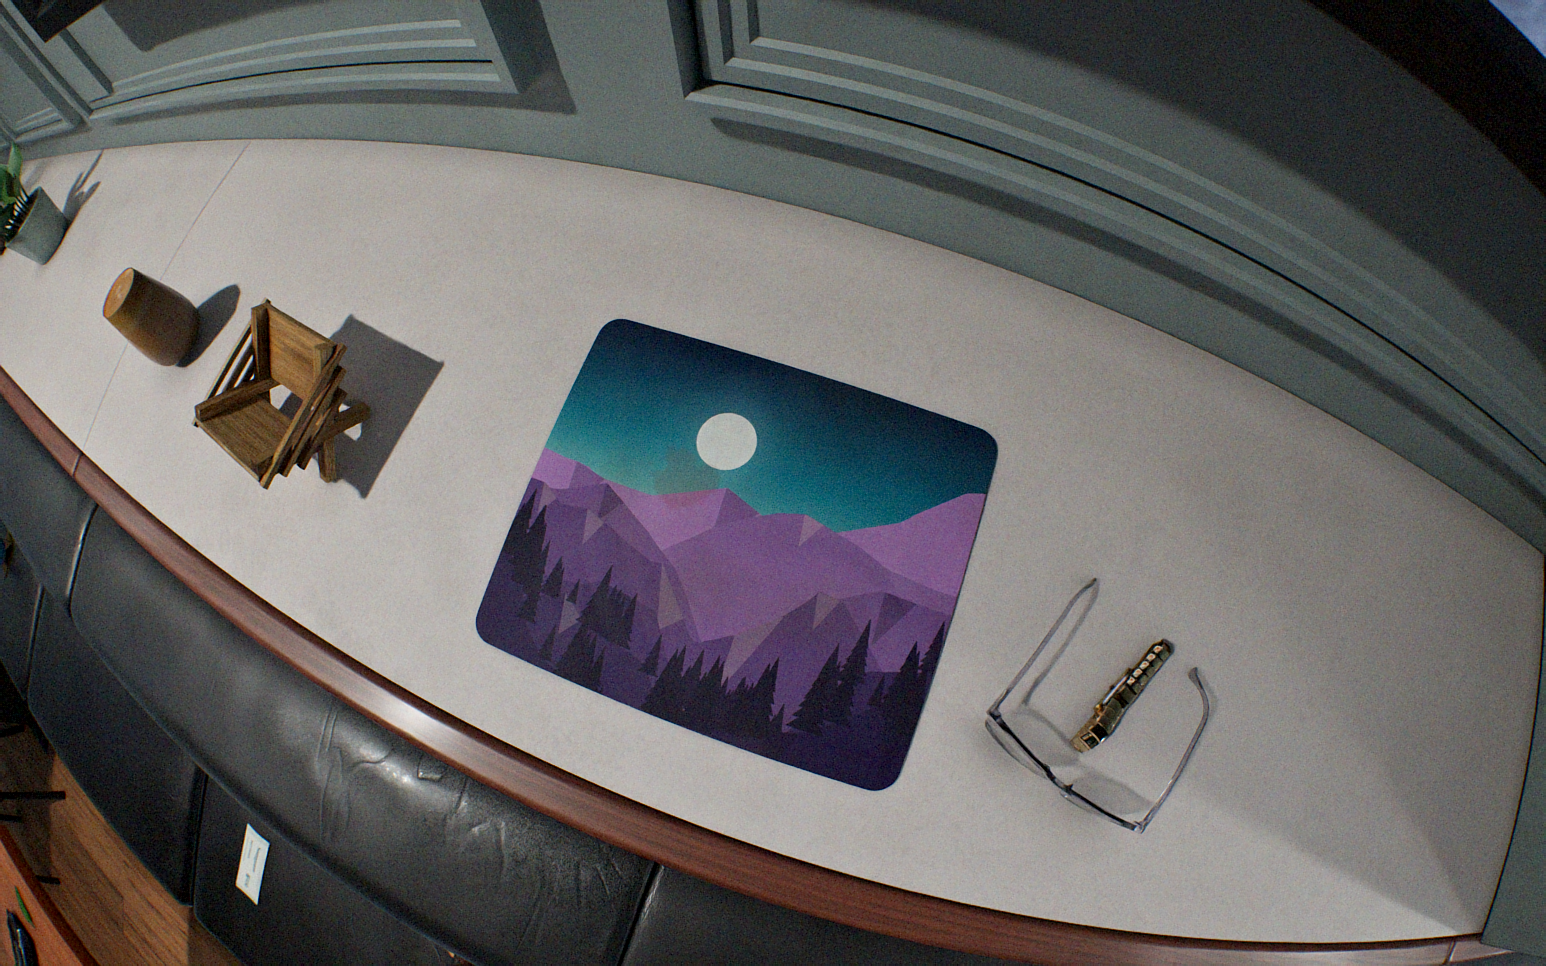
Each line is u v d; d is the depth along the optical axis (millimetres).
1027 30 296
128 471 477
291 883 730
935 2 300
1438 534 451
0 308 579
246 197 568
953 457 469
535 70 434
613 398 483
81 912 989
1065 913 385
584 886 436
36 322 553
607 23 378
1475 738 394
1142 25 259
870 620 440
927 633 438
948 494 462
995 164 385
